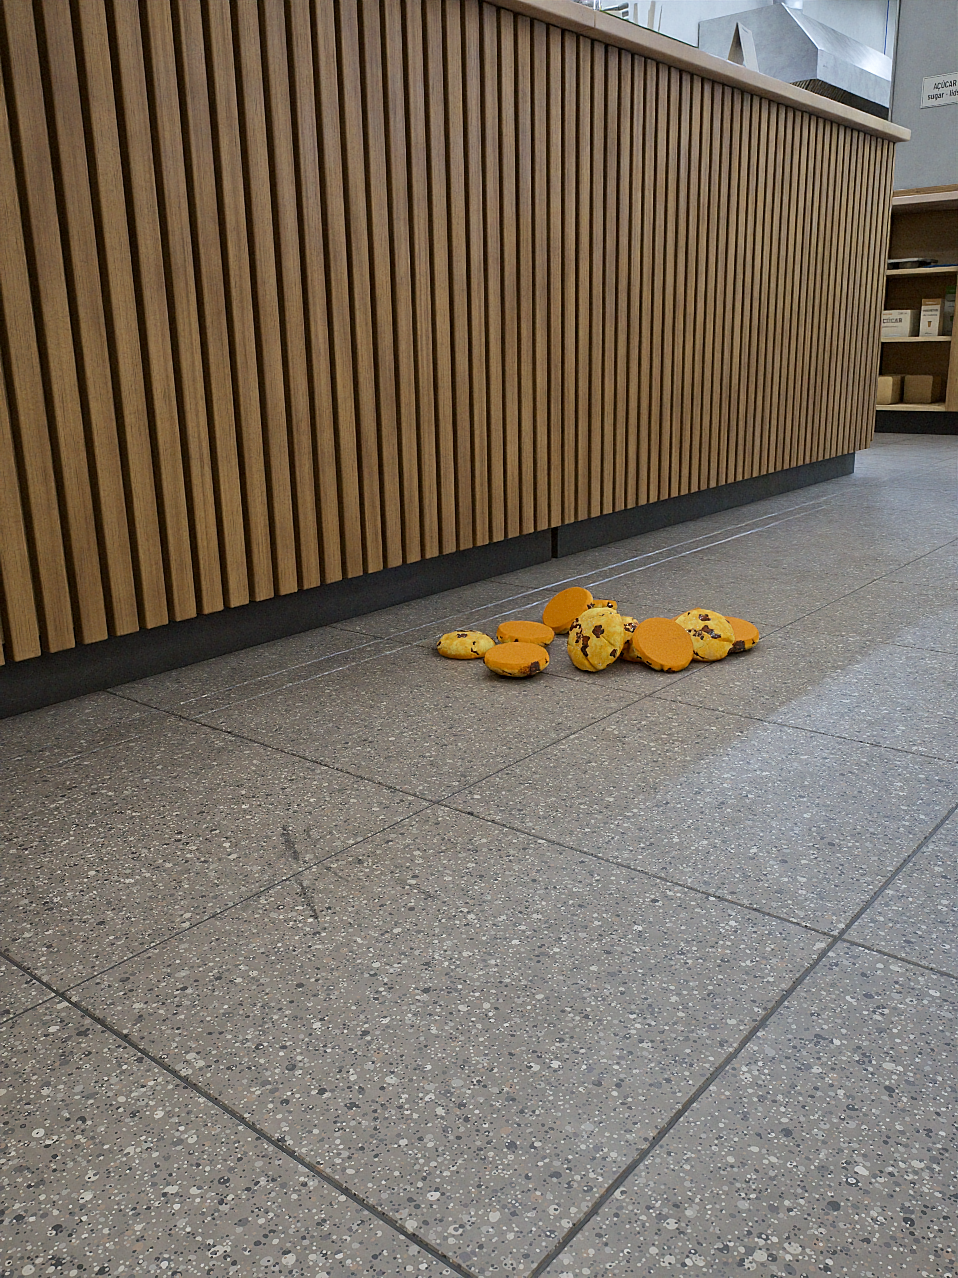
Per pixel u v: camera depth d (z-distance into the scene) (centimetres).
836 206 283.2
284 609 163.1
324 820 100.8
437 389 175.2
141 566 137.2
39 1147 60.4
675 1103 62.6
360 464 164.9
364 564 169.4
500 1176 57.4
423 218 166.3
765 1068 65.3
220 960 78.3
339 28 148.5
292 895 87.3
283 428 151.4
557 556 217.2
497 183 178.3
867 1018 69.8
